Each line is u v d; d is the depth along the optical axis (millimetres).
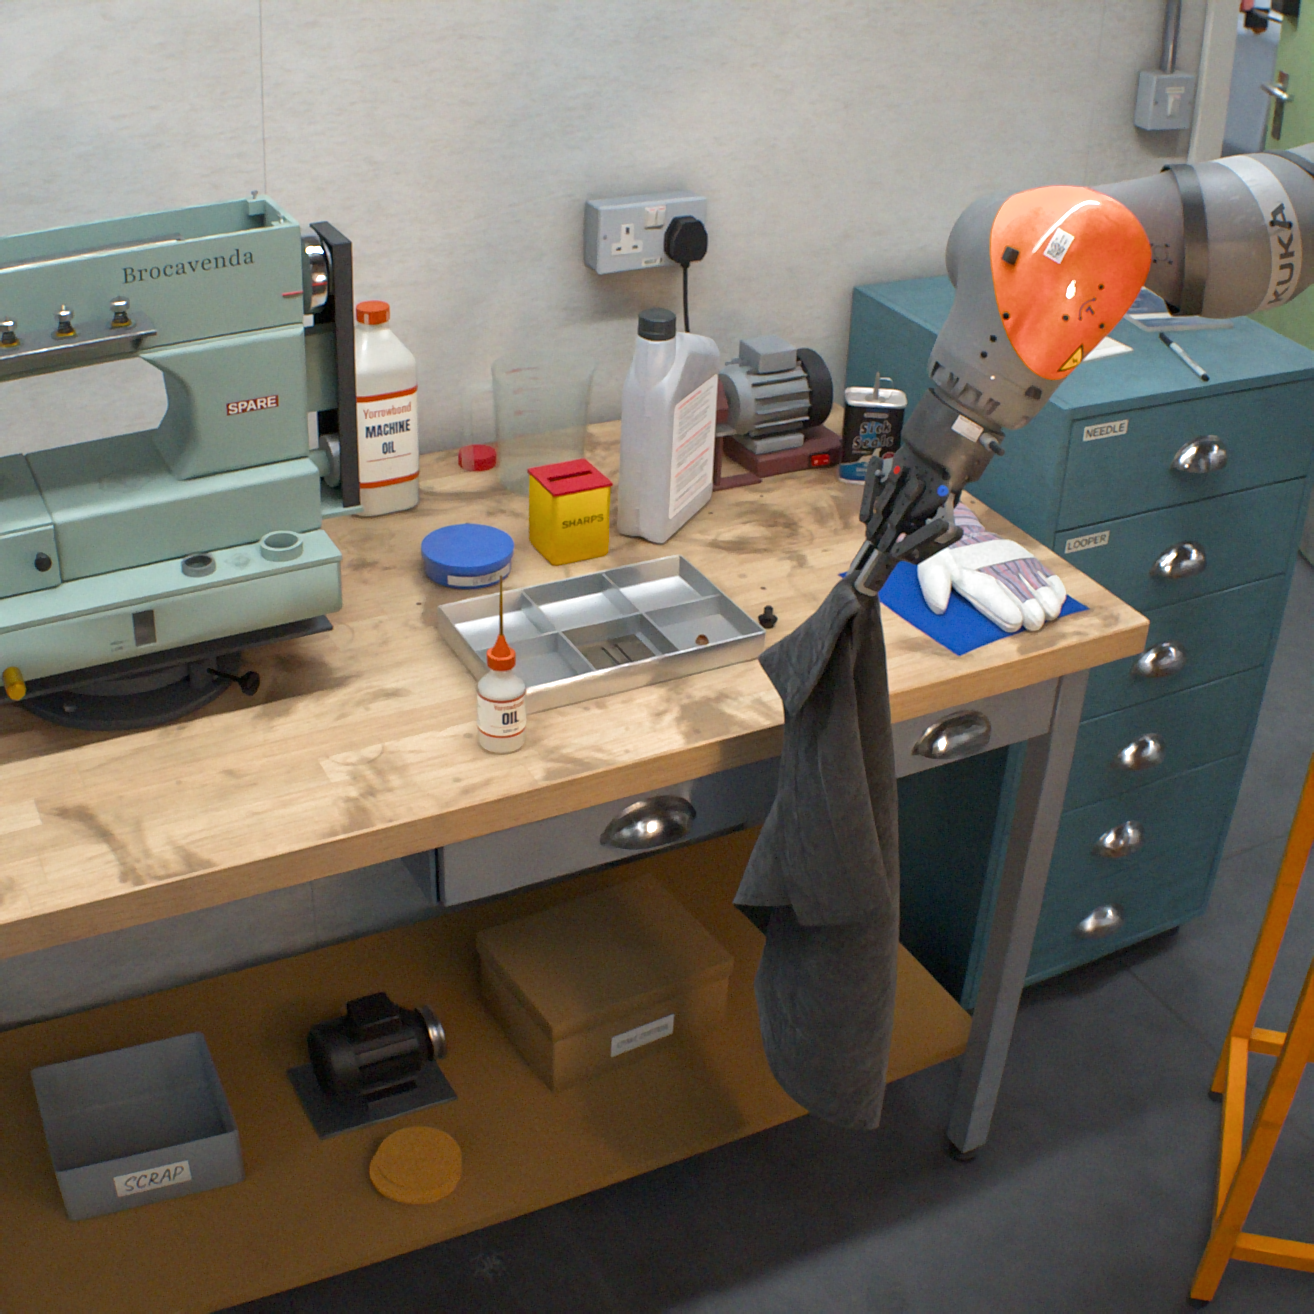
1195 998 2607
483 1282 2118
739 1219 2224
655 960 2186
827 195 2250
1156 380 2101
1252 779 3125
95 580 1557
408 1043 2084
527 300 2126
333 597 1630
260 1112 2088
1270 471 2241
